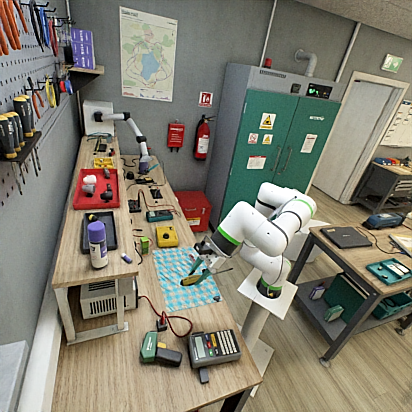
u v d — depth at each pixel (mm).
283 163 2770
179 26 2214
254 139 2461
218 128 2793
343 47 2892
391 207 4350
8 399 207
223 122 2664
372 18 2566
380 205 4100
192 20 2224
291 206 1029
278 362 1856
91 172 1402
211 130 2867
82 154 1636
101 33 2049
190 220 2938
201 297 1185
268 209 1248
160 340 976
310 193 4804
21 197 716
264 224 816
